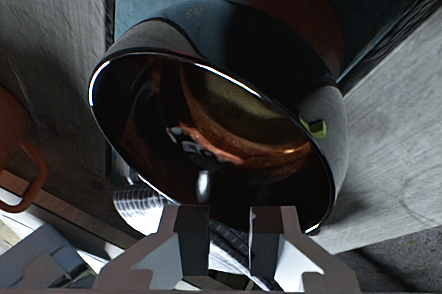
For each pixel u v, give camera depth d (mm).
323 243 413
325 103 132
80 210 545
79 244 629
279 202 227
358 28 175
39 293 73
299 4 160
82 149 456
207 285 596
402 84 192
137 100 199
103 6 230
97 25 246
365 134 236
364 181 280
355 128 234
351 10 168
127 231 594
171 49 117
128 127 203
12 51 320
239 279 642
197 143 234
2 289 75
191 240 106
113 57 131
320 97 130
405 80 189
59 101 367
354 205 316
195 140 232
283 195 226
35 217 561
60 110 384
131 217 392
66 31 265
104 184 592
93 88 156
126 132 203
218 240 332
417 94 194
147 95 201
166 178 231
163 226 105
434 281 2072
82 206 576
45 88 355
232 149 235
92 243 564
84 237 556
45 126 439
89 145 435
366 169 266
